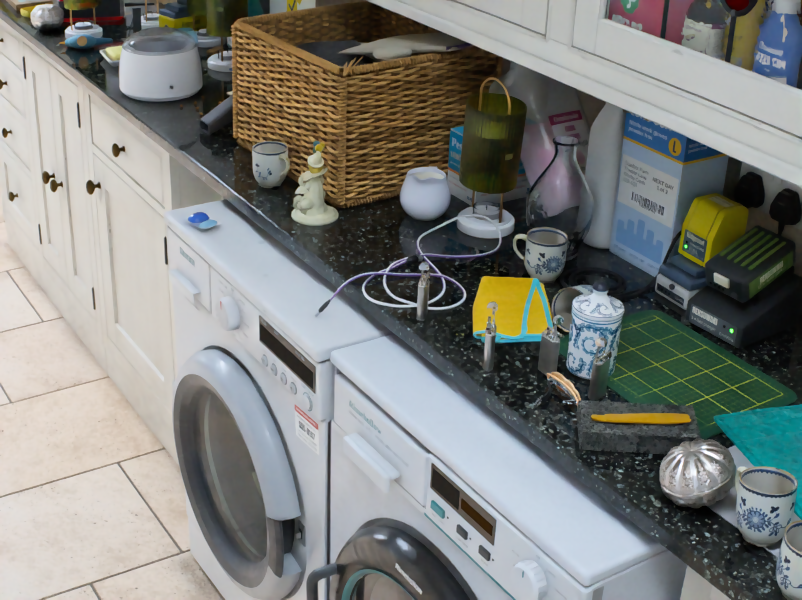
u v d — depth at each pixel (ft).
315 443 6.226
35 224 11.909
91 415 10.262
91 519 8.989
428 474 5.291
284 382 6.297
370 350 5.876
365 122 6.767
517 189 7.167
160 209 8.623
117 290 10.057
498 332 5.644
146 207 8.877
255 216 6.934
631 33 5.324
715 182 6.148
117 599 8.208
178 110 8.438
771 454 4.831
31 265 12.498
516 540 4.793
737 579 4.157
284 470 6.531
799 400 5.249
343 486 6.121
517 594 4.879
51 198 11.256
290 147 7.248
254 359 6.676
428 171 6.910
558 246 6.059
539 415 5.076
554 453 4.924
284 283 6.499
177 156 7.786
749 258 5.610
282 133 7.292
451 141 7.095
